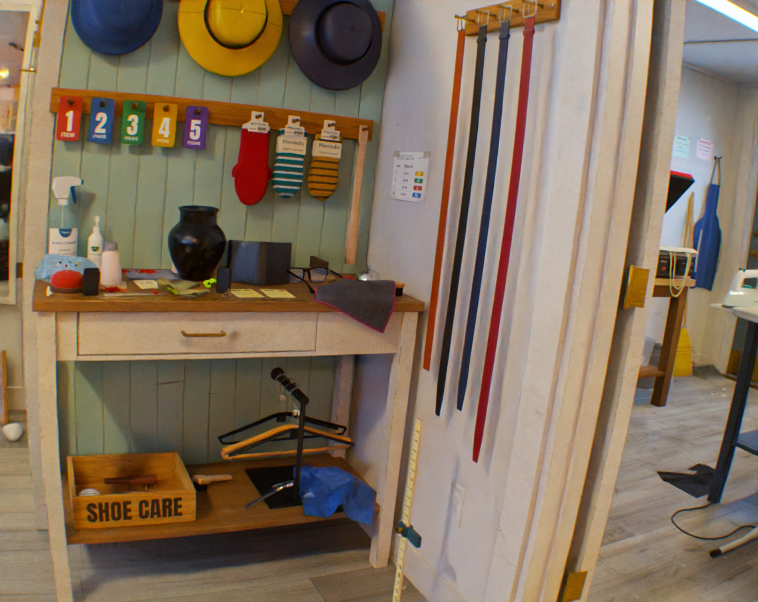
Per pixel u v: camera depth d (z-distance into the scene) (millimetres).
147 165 1896
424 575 1906
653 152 1439
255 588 1850
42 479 1912
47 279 1600
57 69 1708
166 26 1831
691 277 4766
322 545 2135
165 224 1957
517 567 1532
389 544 2037
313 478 2028
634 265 1497
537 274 1524
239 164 1954
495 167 1589
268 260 1866
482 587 1676
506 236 1546
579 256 1402
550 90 1480
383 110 2202
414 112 2022
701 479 2863
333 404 2319
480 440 1607
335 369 2322
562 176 1424
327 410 2340
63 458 1939
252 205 2070
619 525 2436
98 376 1948
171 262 1988
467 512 1748
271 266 1879
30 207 1755
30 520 1973
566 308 1425
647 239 1460
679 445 3325
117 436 2011
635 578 2064
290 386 1979
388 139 2168
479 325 1720
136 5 1636
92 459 1856
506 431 1613
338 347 1829
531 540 1513
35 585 1648
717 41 3565
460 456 1784
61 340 1485
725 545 2245
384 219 2185
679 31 1384
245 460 2233
